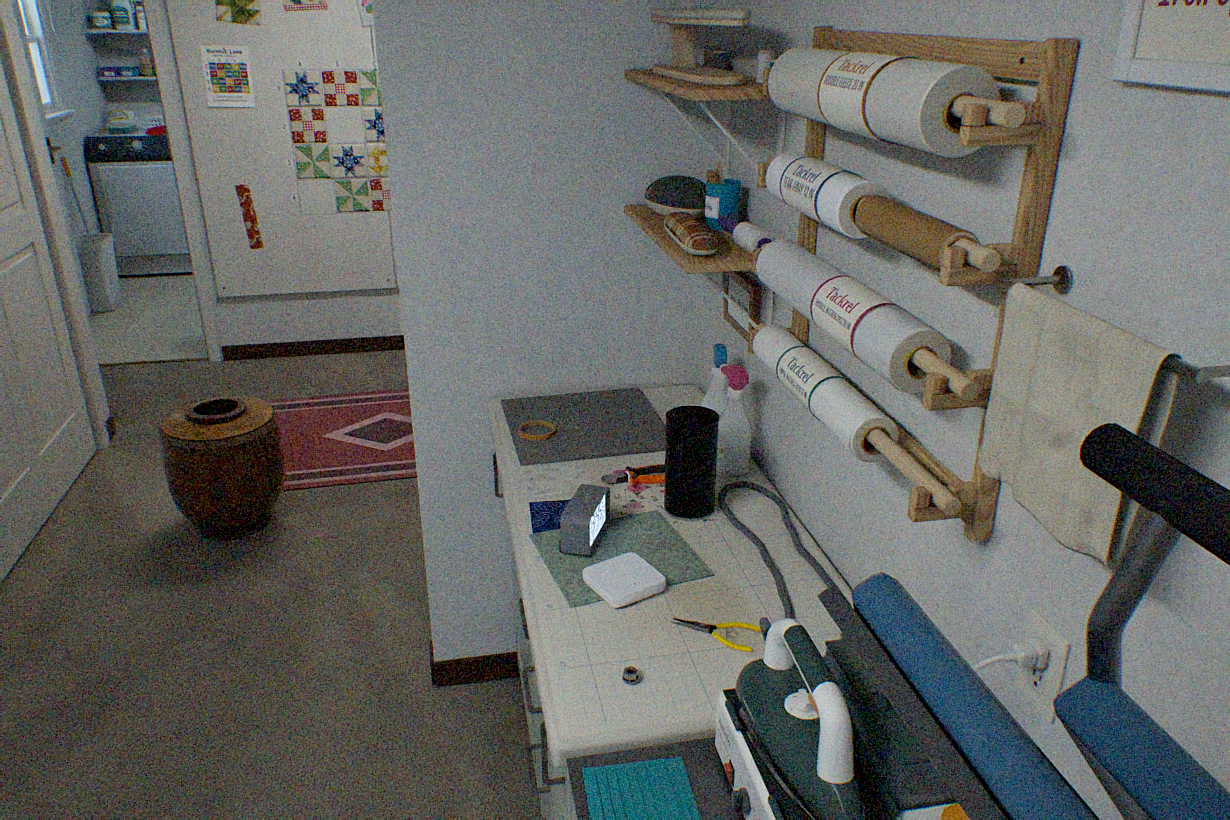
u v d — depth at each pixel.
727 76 1.702
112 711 2.614
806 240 1.661
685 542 1.737
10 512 3.270
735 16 1.604
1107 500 0.866
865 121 1.180
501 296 2.306
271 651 2.851
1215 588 0.854
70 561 3.314
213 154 4.745
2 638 2.916
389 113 2.097
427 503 2.481
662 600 1.574
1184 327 0.865
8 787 2.366
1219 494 0.486
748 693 1.166
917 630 0.594
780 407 1.913
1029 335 0.958
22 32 5.231
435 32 2.052
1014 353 0.975
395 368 5.063
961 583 1.279
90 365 4.044
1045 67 0.982
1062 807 0.464
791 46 1.715
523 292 2.313
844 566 1.659
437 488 2.470
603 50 2.134
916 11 1.282
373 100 4.791
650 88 2.187
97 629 2.955
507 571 2.609
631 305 2.381
